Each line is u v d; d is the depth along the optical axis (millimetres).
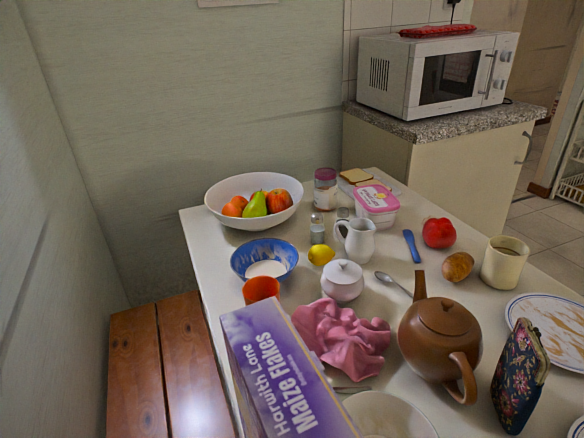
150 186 1507
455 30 1313
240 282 865
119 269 1628
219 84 1422
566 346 660
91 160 1376
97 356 1024
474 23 3735
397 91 1319
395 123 1339
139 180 1478
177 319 1176
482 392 600
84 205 1313
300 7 1403
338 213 963
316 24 1455
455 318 573
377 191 1062
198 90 1403
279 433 282
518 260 752
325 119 1667
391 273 865
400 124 1326
